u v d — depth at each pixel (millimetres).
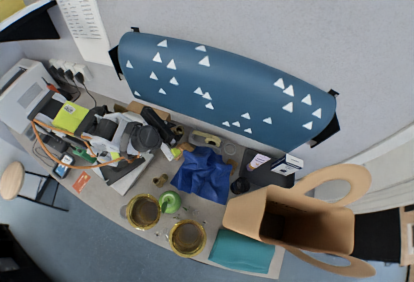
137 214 427
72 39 402
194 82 276
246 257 399
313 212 354
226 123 357
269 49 272
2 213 778
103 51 418
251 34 260
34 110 198
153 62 268
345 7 143
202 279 961
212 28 276
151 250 1040
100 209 434
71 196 1132
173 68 266
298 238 381
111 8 278
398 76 164
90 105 657
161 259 1012
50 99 232
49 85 550
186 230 446
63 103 249
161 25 300
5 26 147
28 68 468
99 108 536
